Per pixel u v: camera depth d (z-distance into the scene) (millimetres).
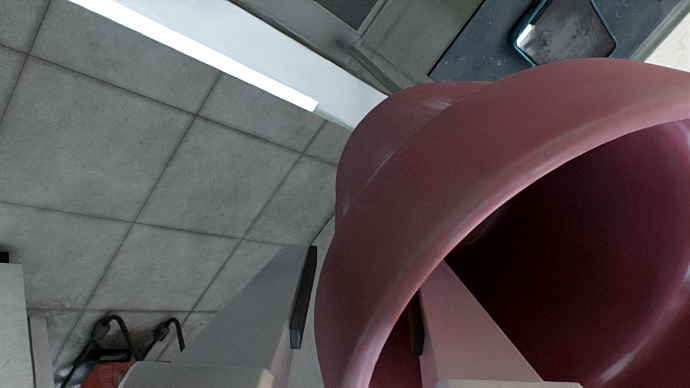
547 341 186
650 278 166
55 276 1517
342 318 99
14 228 1328
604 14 445
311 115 1618
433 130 103
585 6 406
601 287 182
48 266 1477
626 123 80
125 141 1326
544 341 186
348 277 101
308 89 340
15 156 1194
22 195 1274
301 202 1902
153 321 1930
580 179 187
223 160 1553
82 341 1791
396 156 107
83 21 1069
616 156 162
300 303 95
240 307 88
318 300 118
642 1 464
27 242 1380
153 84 1257
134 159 1380
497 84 105
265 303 89
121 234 1542
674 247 157
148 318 1901
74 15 1052
